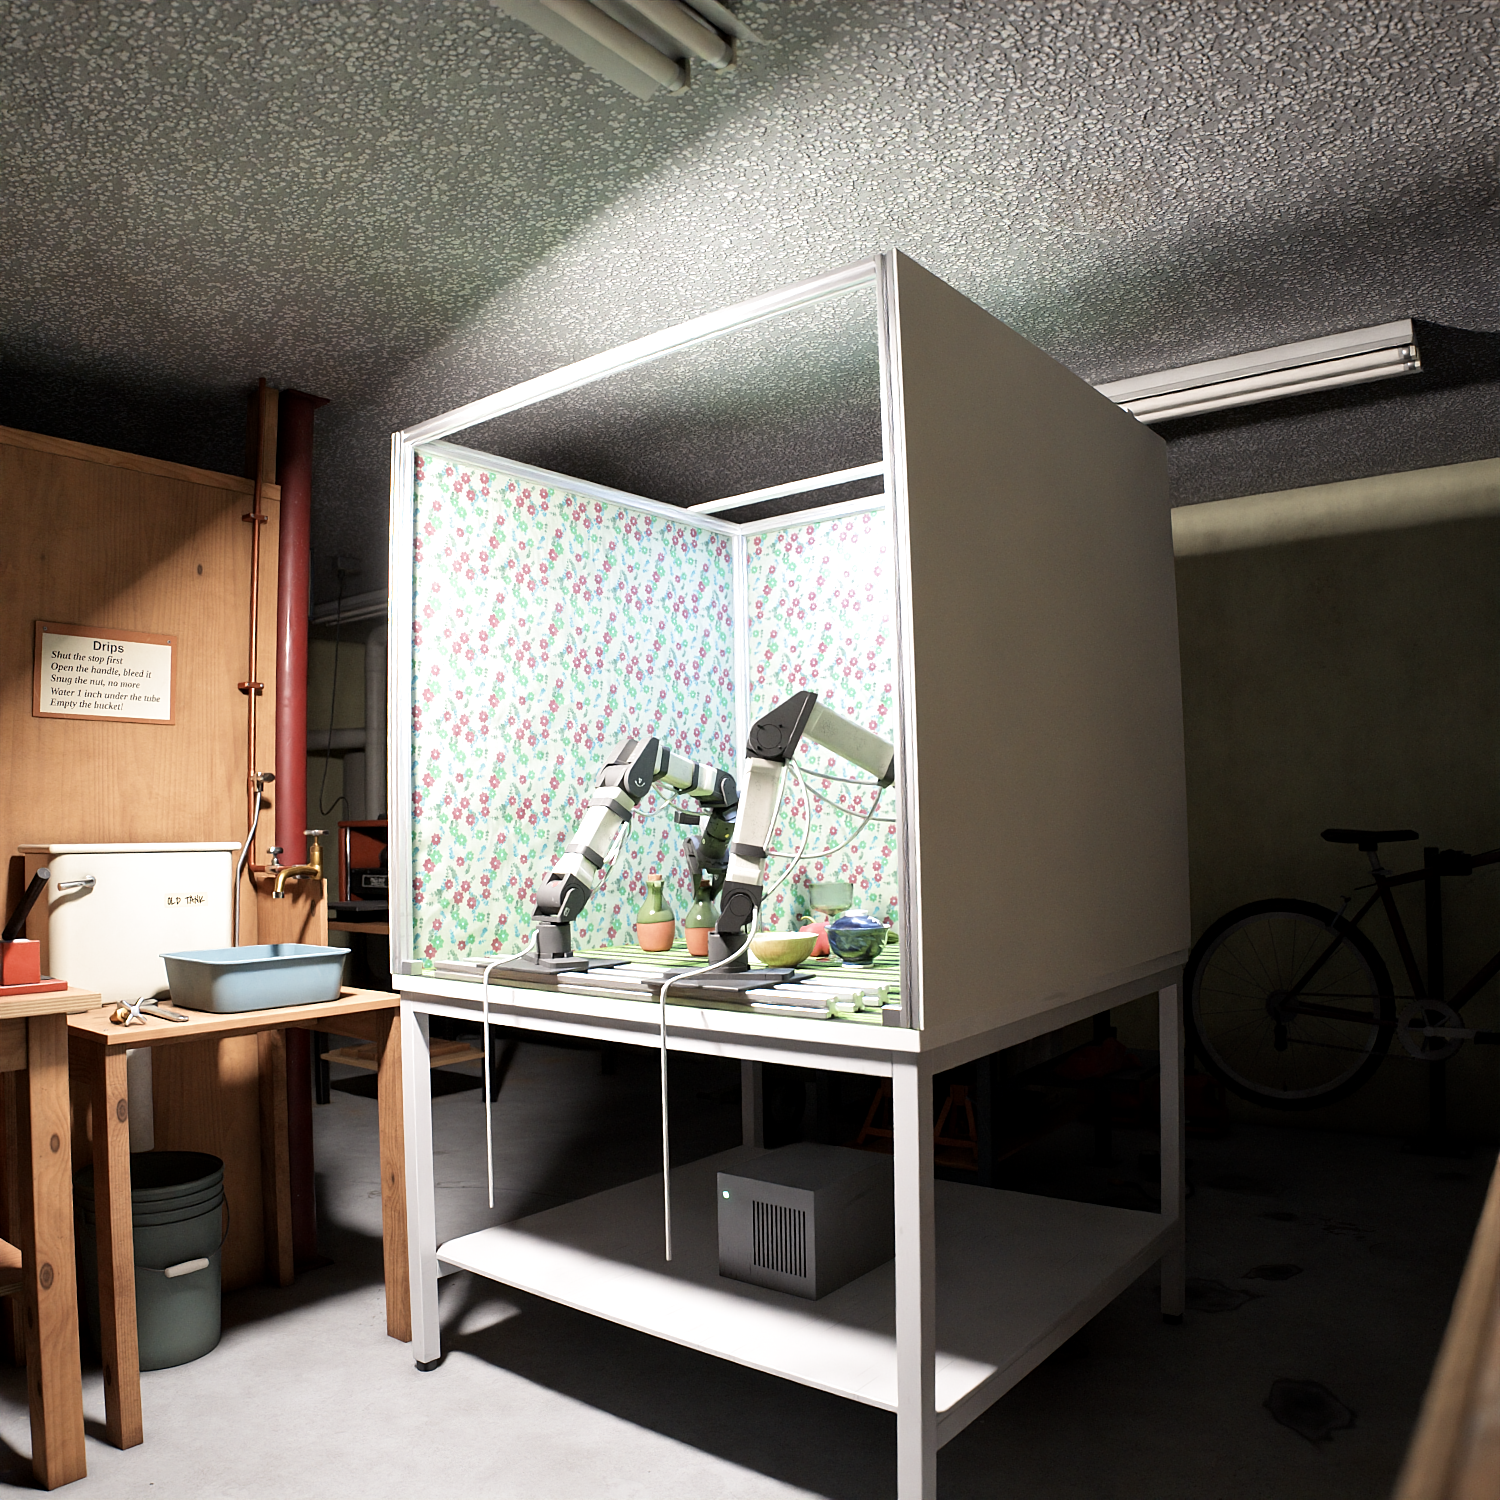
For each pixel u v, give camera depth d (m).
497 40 1.574
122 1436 1.857
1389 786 3.692
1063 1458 1.832
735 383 2.938
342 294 2.352
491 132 1.802
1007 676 1.800
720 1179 2.128
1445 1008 3.235
